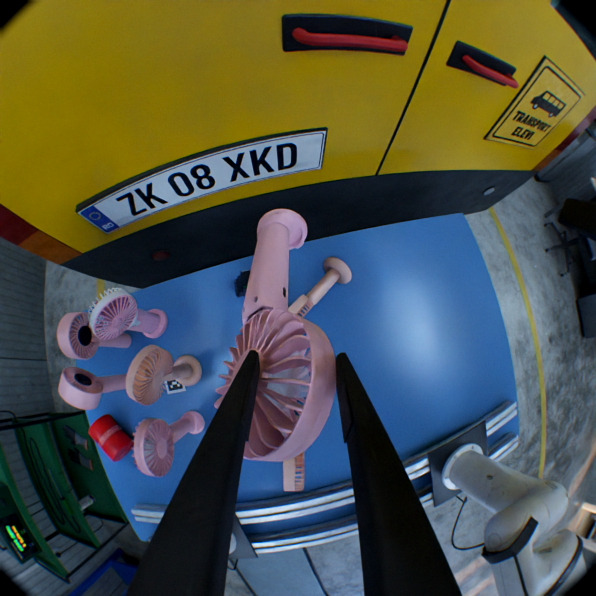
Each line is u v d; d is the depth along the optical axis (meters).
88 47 0.096
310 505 0.404
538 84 0.188
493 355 0.502
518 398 1.168
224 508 0.054
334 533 0.379
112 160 0.291
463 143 0.443
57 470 0.599
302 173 0.493
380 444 0.075
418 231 0.567
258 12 0.142
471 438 0.417
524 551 0.084
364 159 0.481
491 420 0.430
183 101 0.246
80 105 0.167
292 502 0.405
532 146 0.418
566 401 1.129
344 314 0.523
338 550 0.977
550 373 1.193
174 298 0.527
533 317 1.286
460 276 0.544
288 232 0.234
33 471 0.593
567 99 0.181
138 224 0.492
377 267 0.545
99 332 0.323
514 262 1.372
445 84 0.268
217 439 0.076
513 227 1.438
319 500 0.401
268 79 0.250
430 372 0.497
